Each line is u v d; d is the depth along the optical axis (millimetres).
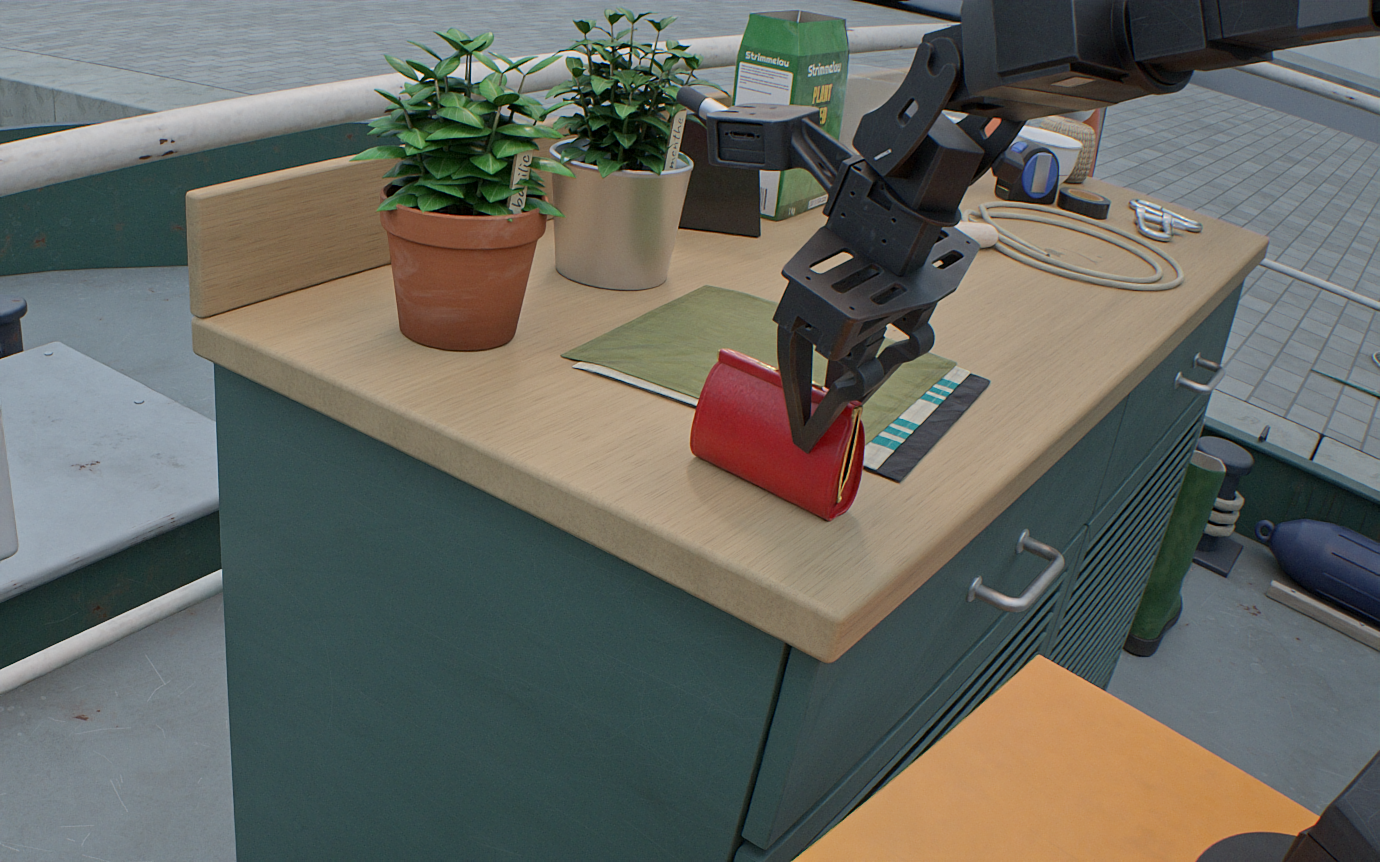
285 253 897
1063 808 563
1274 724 1807
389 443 772
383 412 765
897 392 782
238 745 1099
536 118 752
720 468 694
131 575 1993
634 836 764
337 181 900
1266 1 324
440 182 766
